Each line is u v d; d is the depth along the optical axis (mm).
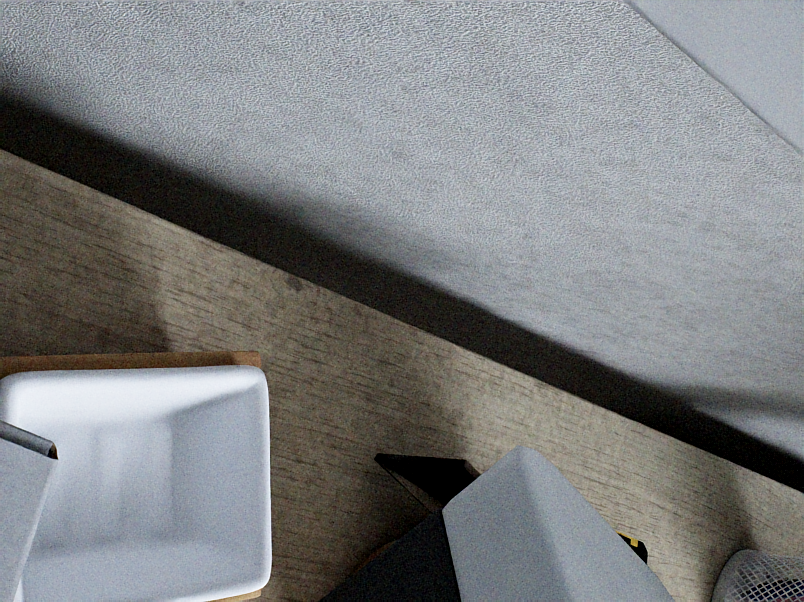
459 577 55
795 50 60
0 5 392
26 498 292
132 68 427
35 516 294
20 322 450
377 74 392
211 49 398
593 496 704
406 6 342
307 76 405
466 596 54
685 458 776
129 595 427
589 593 52
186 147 501
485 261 578
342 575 564
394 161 469
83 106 476
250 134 471
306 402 551
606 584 56
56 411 428
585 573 54
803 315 557
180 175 541
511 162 445
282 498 540
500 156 442
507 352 767
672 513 765
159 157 521
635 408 866
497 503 57
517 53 357
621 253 524
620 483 724
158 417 466
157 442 463
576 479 693
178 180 549
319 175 504
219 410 473
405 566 59
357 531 571
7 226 446
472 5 333
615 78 359
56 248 461
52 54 427
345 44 374
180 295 503
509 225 518
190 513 476
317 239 600
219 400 472
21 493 291
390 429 588
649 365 723
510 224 516
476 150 441
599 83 365
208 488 475
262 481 469
